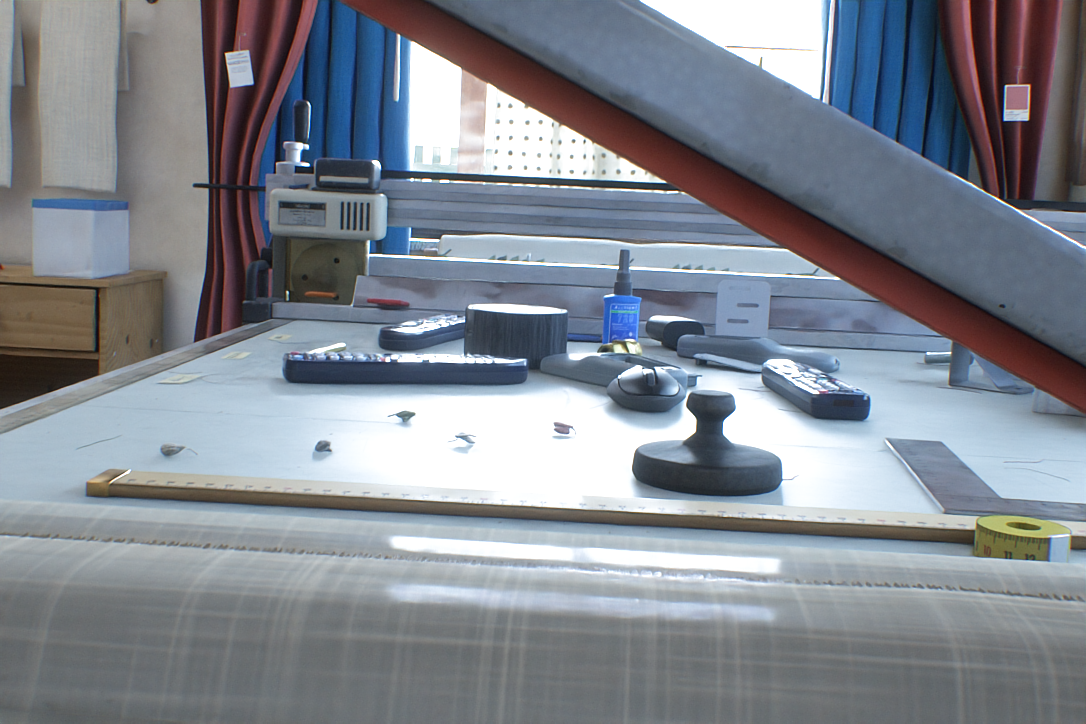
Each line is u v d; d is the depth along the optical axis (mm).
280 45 3345
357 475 748
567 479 764
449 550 435
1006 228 366
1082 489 805
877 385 1235
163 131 3662
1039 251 366
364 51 3433
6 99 3572
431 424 920
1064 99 3524
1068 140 3380
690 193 384
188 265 3703
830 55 3368
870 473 823
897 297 384
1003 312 371
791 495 750
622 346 1260
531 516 664
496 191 1707
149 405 942
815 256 384
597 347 1436
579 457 829
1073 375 384
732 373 1272
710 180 382
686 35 365
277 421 904
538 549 442
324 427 890
